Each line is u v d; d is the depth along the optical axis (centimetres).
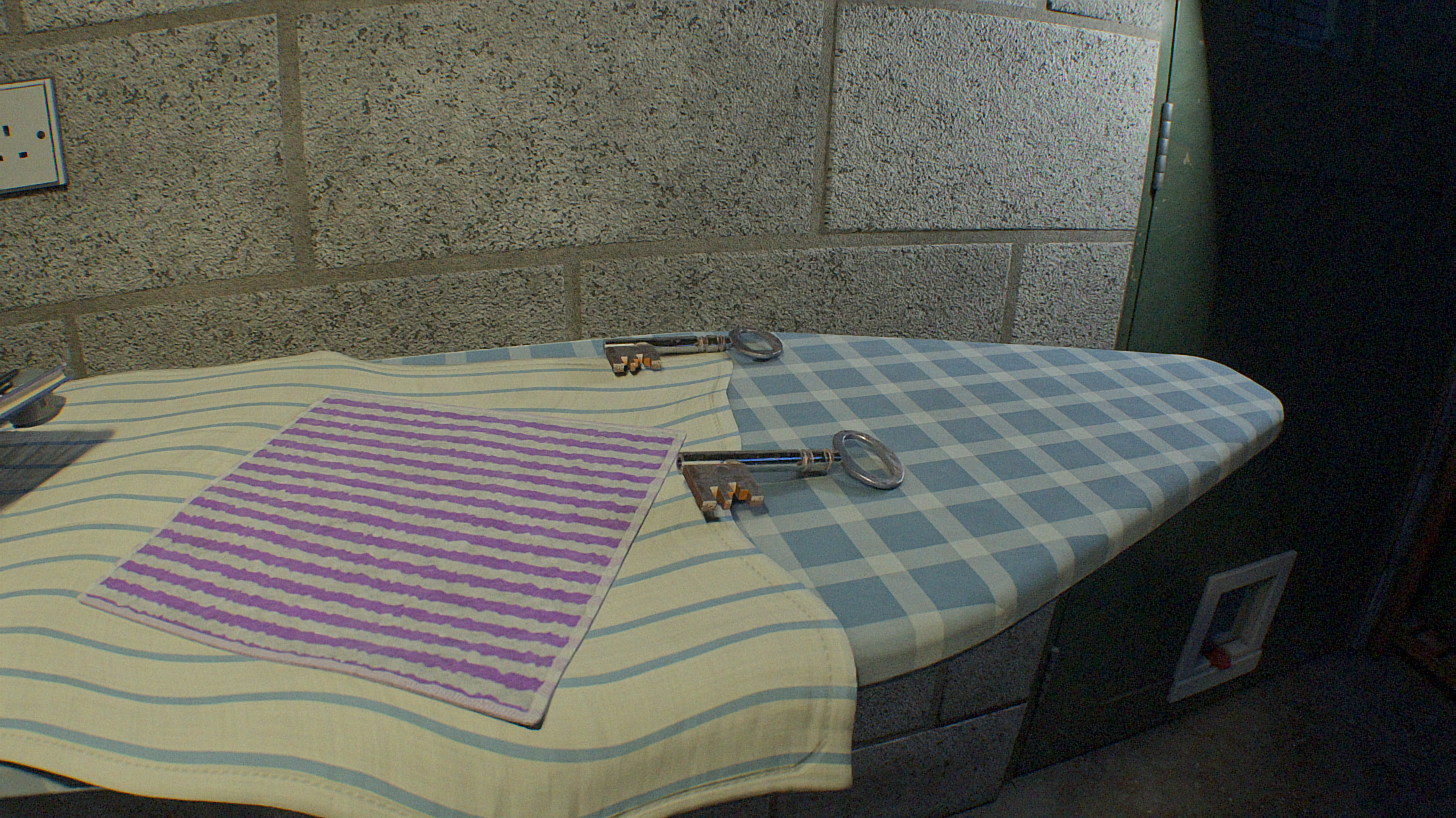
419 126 67.2
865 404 57.8
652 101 72.3
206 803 47.0
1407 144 107.1
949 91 79.7
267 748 28.8
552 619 36.7
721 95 73.9
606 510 44.7
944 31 77.1
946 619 38.5
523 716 31.2
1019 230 88.7
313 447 49.2
